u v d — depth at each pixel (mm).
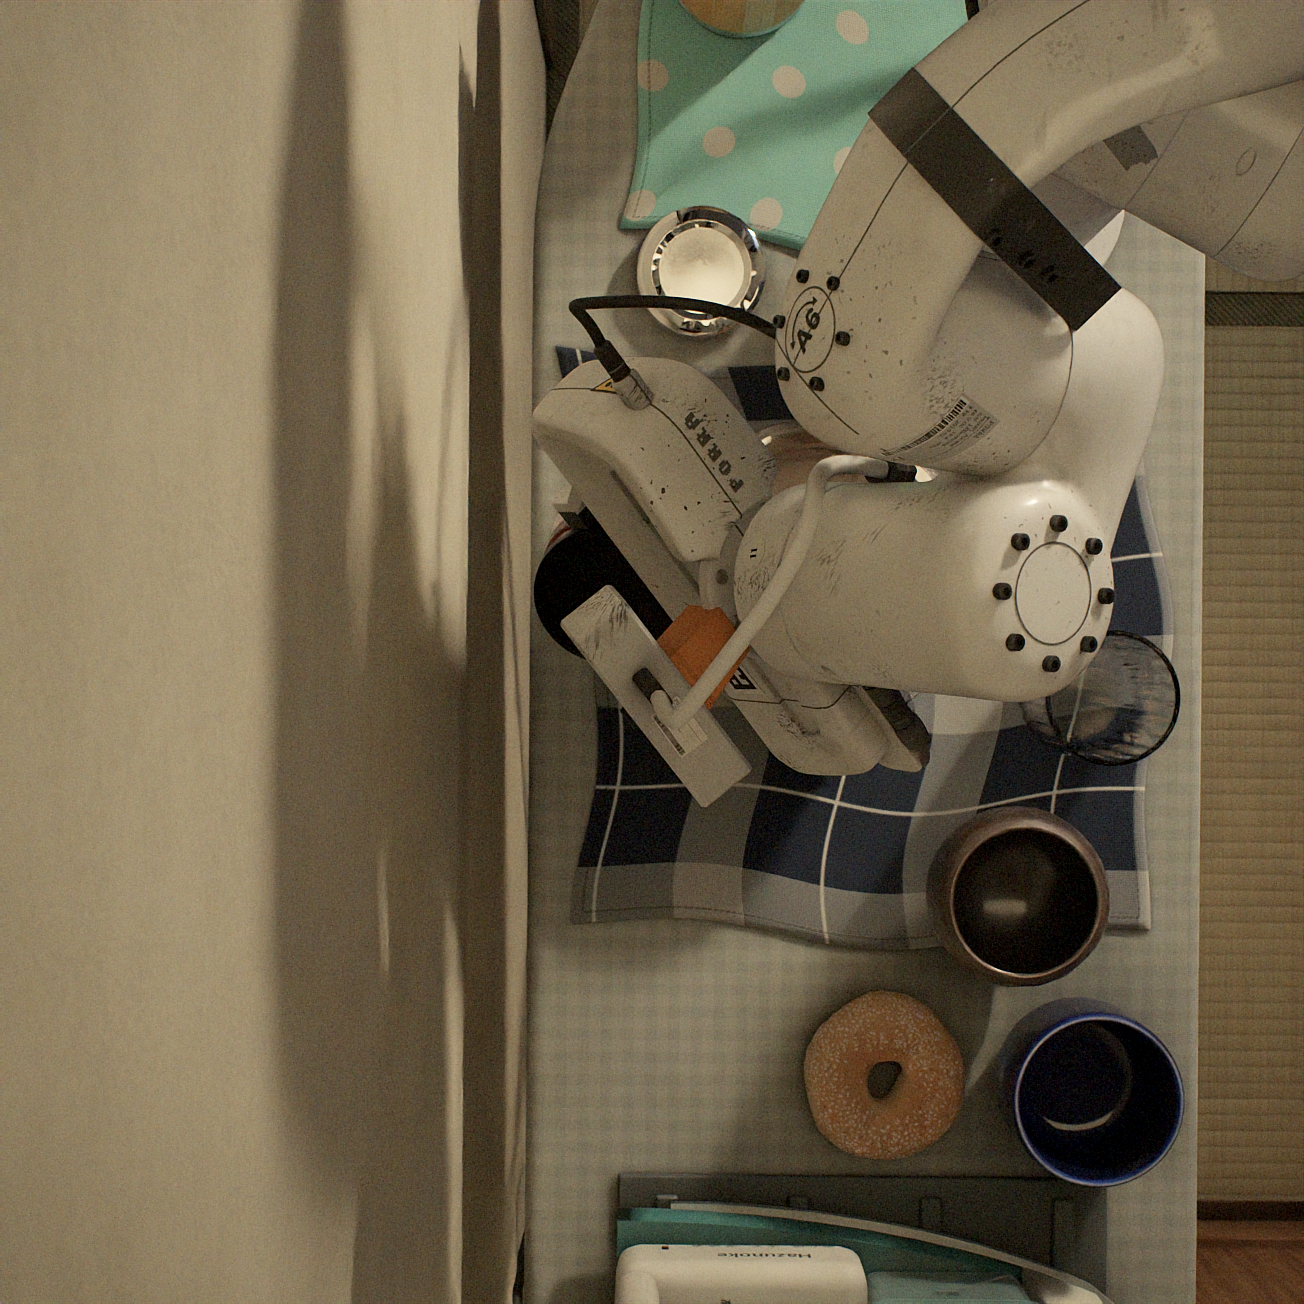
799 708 892
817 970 1158
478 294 1238
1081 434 732
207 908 498
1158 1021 1158
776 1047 1158
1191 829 1159
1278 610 1957
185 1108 477
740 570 813
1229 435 1957
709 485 829
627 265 1158
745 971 1158
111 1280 412
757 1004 1158
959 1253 1132
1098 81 650
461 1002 1167
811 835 1157
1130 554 1157
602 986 1158
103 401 401
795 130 1157
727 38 1157
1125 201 881
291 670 611
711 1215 1133
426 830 979
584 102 1158
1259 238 863
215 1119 510
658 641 844
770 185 1157
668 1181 1154
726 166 1157
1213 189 855
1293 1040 1957
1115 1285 1158
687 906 1157
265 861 572
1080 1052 1150
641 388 817
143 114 430
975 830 1076
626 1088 1158
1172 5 650
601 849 1156
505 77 1440
